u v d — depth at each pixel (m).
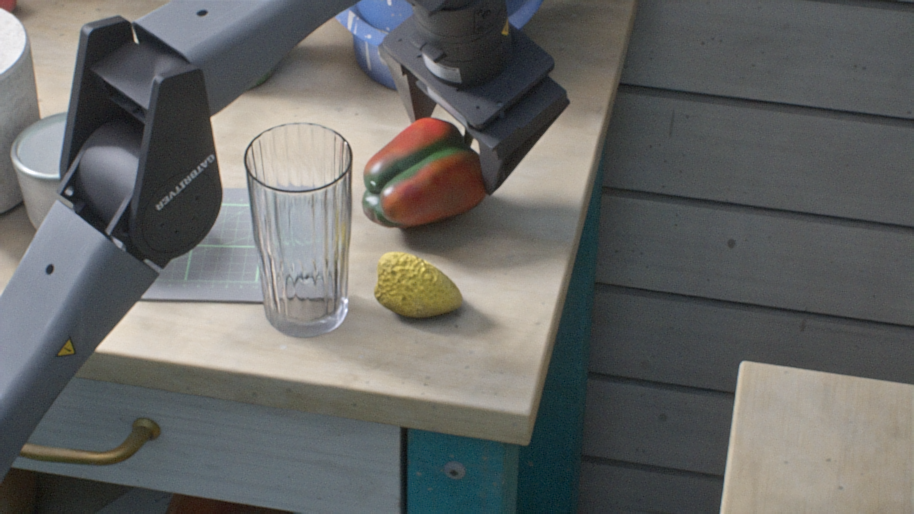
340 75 1.595
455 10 1.250
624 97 1.829
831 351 1.961
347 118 1.546
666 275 1.946
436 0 1.239
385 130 1.533
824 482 1.189
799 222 1.874
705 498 2.119
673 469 2.109
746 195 1.868
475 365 1.315
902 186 1.826
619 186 1.892
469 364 1.315
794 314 1.946
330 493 1.405
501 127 1.328
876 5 1.720
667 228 1.910
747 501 1.175
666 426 2.067
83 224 1.135
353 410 1.308
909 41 1.732
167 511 1.952
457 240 1.423
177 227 1.147
